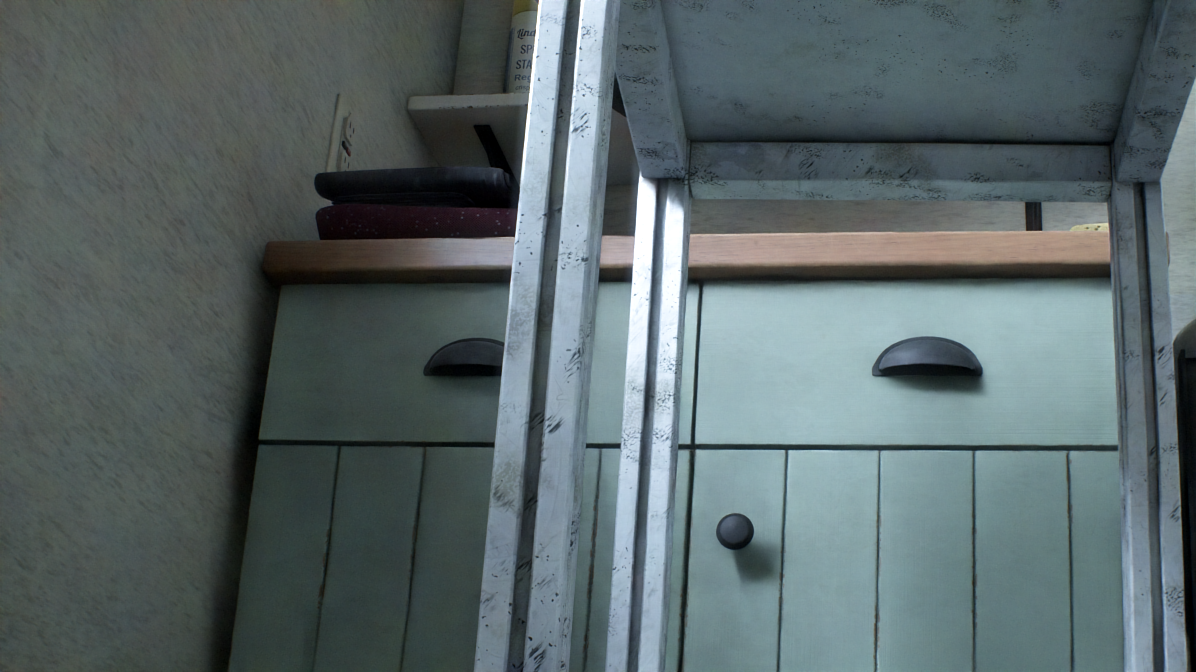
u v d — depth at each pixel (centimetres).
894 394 159.7
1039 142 137.4
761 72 130.5
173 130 156.2
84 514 138.9
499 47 250.9
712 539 157.3
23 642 128.5
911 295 163.2
